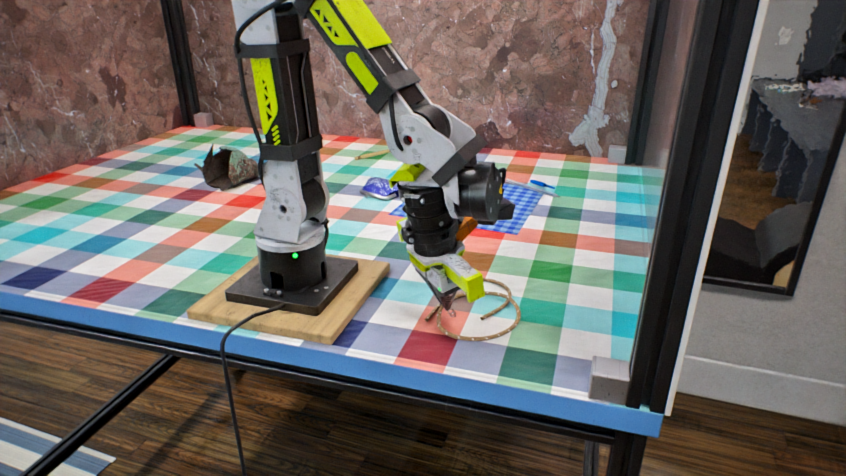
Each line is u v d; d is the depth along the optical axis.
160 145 1.561
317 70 1.596
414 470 1.649
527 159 1.460
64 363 2.091
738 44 0.465
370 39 0.644
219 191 1.245
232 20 1.606
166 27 1.629
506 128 1.513
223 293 0.828
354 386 0.755
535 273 0.916
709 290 1.800
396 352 0.728
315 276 0.814
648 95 1.346
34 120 1.295
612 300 0.843
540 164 1.423
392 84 0.621
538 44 1.405
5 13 1.206
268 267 0.795
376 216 1.124
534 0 1.367
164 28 1.629
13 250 0.985
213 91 1.717
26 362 2.096
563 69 1.413
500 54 1.440
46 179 1.309
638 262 0.952
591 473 1.375
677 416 1.852
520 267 0.935
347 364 0.728
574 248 0.998
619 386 0.631
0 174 1.237
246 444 1.738
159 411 1.866
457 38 1.453
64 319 0.849
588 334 0.765
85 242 1.014
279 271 0.791
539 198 1.209
